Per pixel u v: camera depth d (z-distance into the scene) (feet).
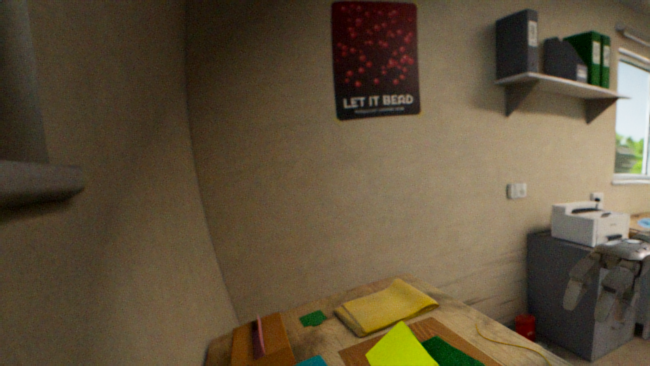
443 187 5.548
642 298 7.754
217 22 1.979
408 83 4.256
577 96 6.305
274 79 3.009
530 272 7.626
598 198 7.927
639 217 8.912
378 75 3.909
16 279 0.238
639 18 6.184
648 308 7.664
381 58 3.785
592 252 1.653
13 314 0.231
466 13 4.098
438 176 5.390
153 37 0.914
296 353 2.036
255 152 3.362
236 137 3.079
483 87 5.051
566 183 7.328
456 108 4.967
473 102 5.092
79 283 0.555
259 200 3.708
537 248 7.148
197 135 2.682
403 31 3.725
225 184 3.274
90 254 0.631
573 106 6.430
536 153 6.445
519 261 7.462
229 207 3.451
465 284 6.791
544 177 6.861
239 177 3.369
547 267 7.148
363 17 3.244
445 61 4.403
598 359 7.383
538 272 7.423
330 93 3.627
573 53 5.183
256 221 3.805
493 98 5.276
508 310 7.880
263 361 1.710
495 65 4.949
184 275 1.975
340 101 3.779
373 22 3.378
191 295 2.075
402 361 1.637
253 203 3.667
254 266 4.044
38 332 0.329
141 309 1.092
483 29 4.435
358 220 4.849
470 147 5.498
